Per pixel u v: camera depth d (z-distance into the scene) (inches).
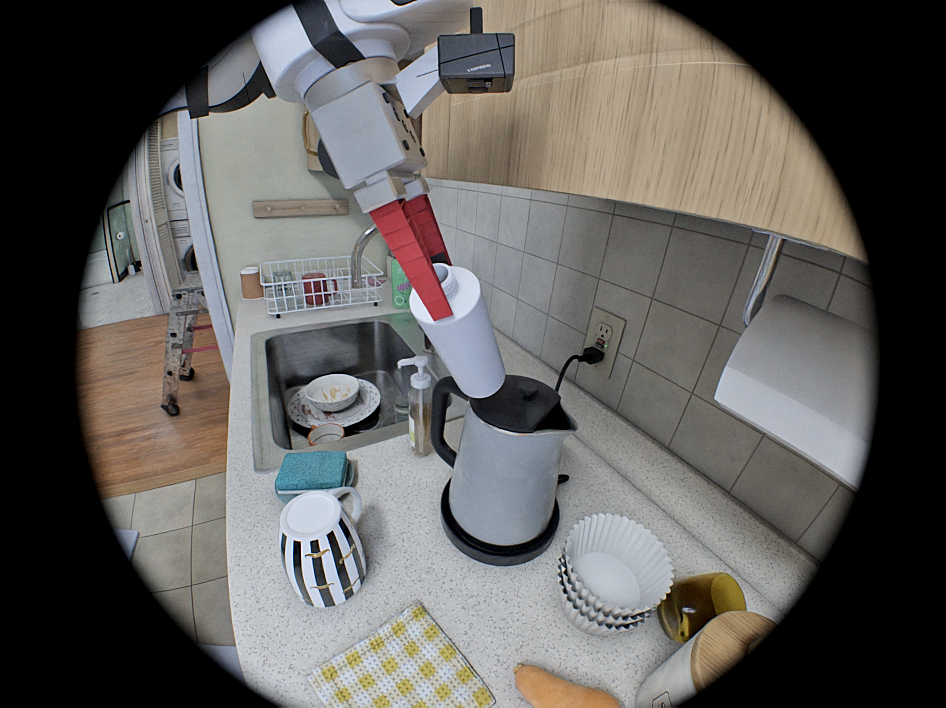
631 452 23.16
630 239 20.81
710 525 18.75
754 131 4.78
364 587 16.28
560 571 15.44
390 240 7.65
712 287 17.14
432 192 42.73
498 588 16.83
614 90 6.76
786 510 15.33
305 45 5.89
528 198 27.99
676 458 20.50
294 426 37.13
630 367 22.65
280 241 52.47
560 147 8.43
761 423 8.42
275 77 6.53
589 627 14.22
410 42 7.73
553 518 20.02
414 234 7.92
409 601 15.90
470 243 37.19
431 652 13.71
